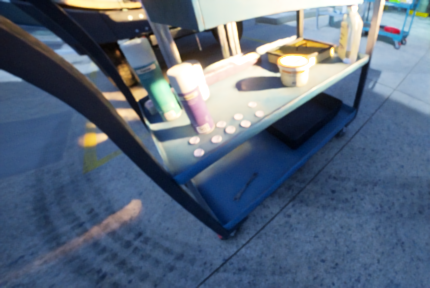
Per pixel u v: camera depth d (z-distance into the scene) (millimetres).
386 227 709
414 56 2237
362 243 669
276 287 562
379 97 1442
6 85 1872
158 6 315
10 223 725
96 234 663
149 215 740
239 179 715
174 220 733
